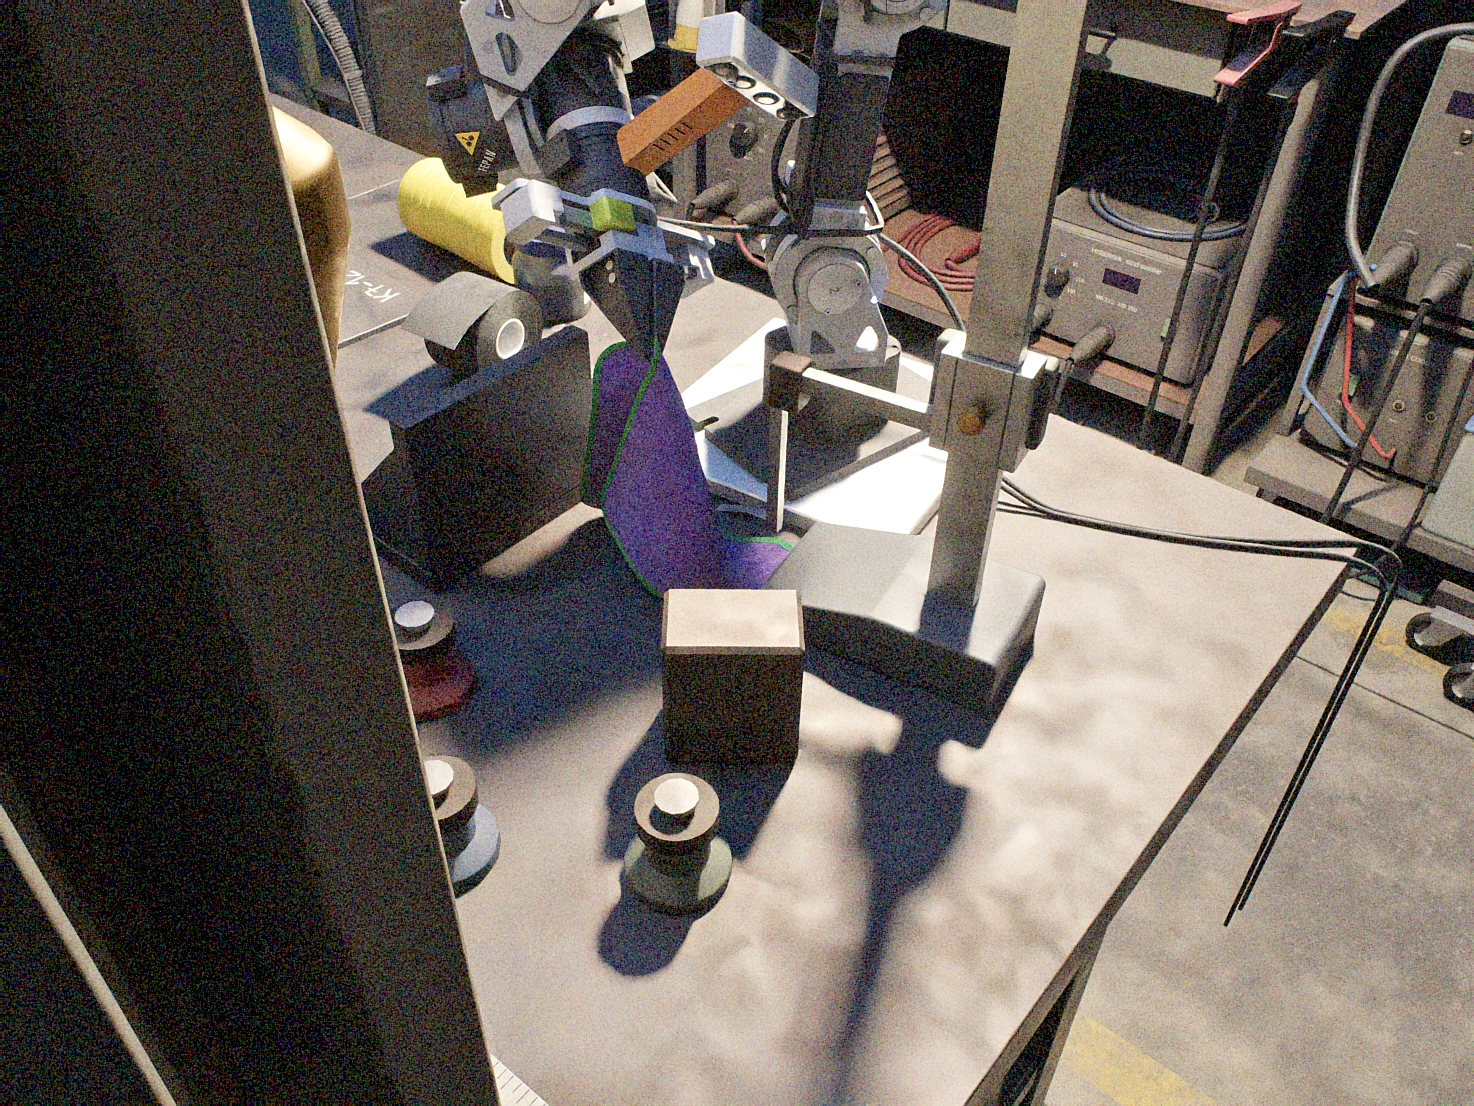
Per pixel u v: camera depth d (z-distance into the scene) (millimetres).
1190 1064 1449
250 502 114
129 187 93
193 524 111
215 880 185
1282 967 1548
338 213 176
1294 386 2102
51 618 168
